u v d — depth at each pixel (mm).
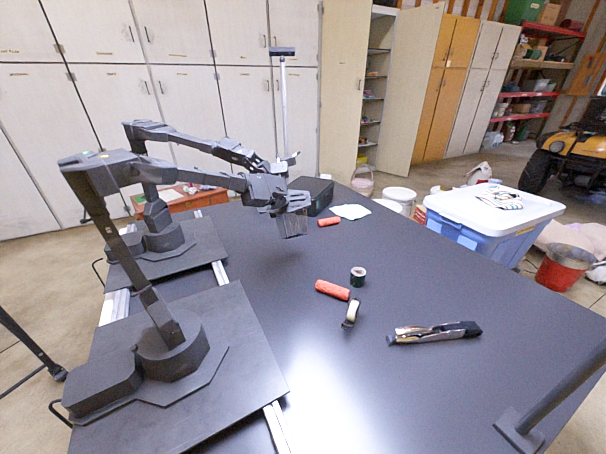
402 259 912
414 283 800
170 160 2698
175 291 782
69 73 2065
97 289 1782
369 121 3835
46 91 2037
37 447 990
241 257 934
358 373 552
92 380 456
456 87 4063
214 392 487
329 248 979
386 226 1126
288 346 612
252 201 495
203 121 2671
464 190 1444
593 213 2733
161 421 445
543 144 2826
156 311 437
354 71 2798
